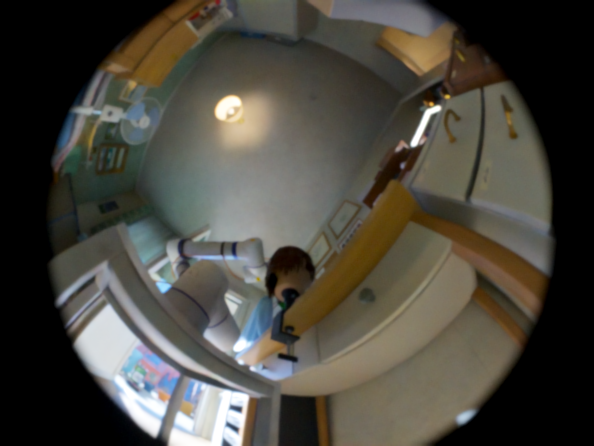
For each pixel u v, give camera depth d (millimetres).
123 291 71
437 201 205
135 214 1421
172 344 95
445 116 144
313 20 640
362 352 199
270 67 1424
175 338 105
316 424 217
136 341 444
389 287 205
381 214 239
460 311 206
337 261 272
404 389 181
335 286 281
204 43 838
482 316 128
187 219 2145
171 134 1671
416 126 954
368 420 144
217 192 2029
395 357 235
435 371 151
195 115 1618
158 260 786
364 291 222
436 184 189
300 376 237
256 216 2147
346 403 278
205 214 2125
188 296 266
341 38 953
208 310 298
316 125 1773
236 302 2085
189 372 220
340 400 310
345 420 194
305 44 1233
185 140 1742
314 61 1389
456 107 140
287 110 1698
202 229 1506
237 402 295
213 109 1621
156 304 107
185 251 683
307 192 2054
